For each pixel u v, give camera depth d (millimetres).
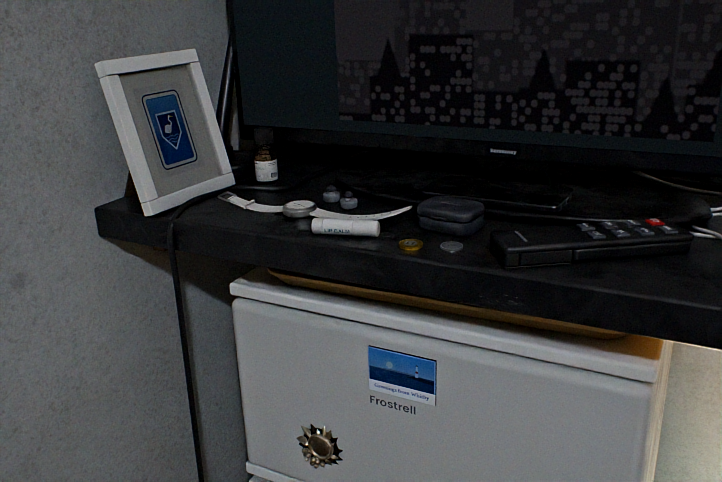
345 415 793
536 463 694
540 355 659
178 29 905
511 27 722
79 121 786
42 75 735
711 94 657
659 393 799
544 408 669
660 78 672
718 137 666
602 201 734
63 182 777
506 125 758
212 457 1100
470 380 698
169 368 980
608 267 601
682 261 608
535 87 730
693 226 682
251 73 890
